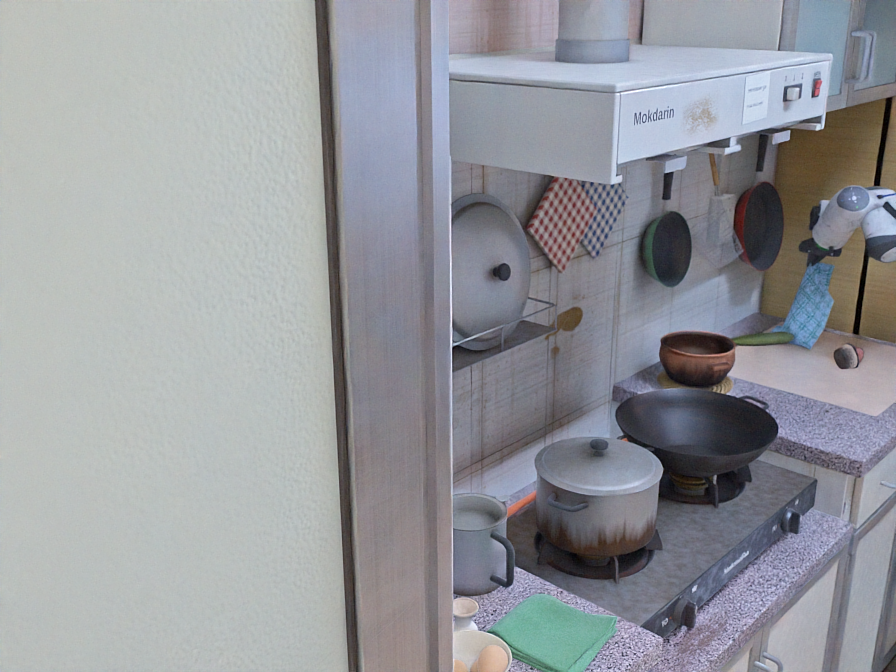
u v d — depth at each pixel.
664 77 1.434
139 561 0.637
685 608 1.690
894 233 2.306
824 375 2.476
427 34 0.734
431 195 0.774
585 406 2.367
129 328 0.592
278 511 0.713
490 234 1.869
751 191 2.651
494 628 1.476
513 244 1.920
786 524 1.965
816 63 1.796
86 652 0.625
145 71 0.560
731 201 2.597
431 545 0.889
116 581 0.629
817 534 2.046
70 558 0.601
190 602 0.675
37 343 0.553
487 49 1.839
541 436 2.256
